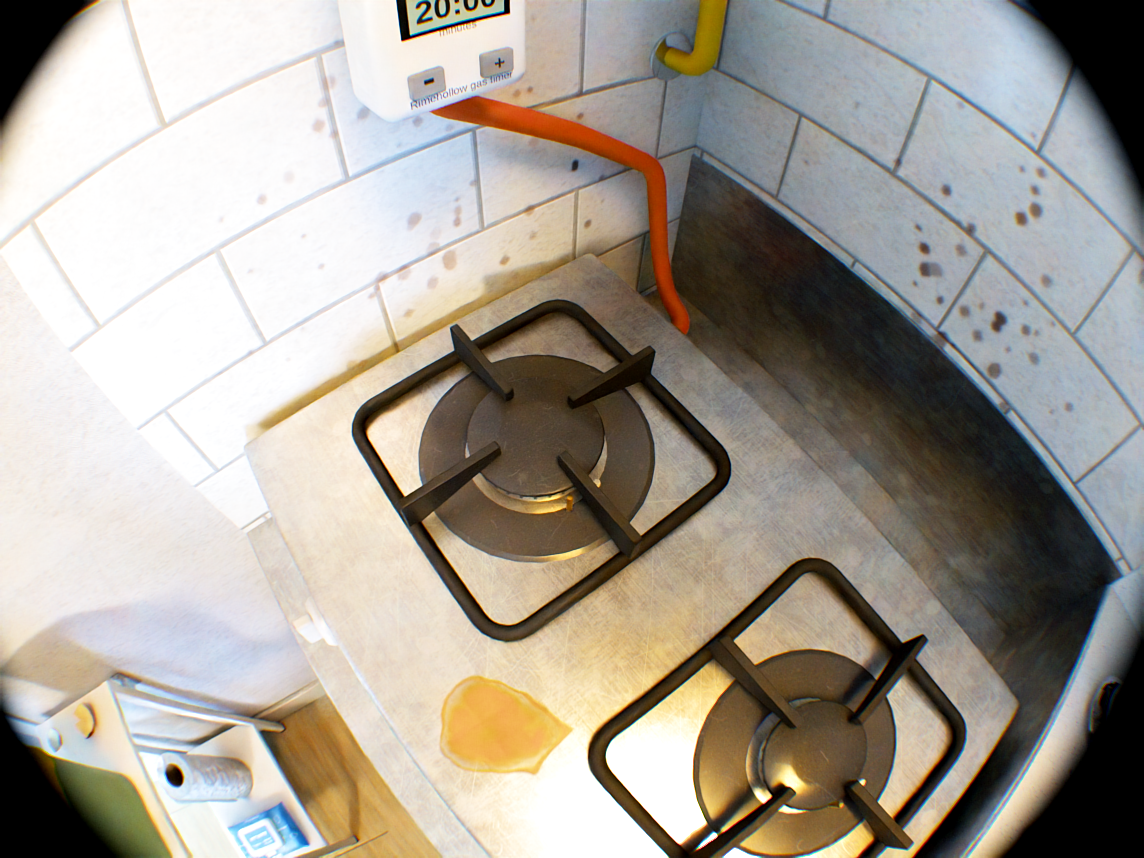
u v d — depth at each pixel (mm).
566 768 303
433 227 426
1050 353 316
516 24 216
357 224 377
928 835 250
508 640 343
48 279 227
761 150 480
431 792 405
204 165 265
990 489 425
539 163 444
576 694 331
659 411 445
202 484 443
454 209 426
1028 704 304
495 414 411
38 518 324
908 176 363
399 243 416
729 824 276
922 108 314
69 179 201
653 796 292
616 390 433
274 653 788
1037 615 406
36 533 329
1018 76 225
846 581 357
